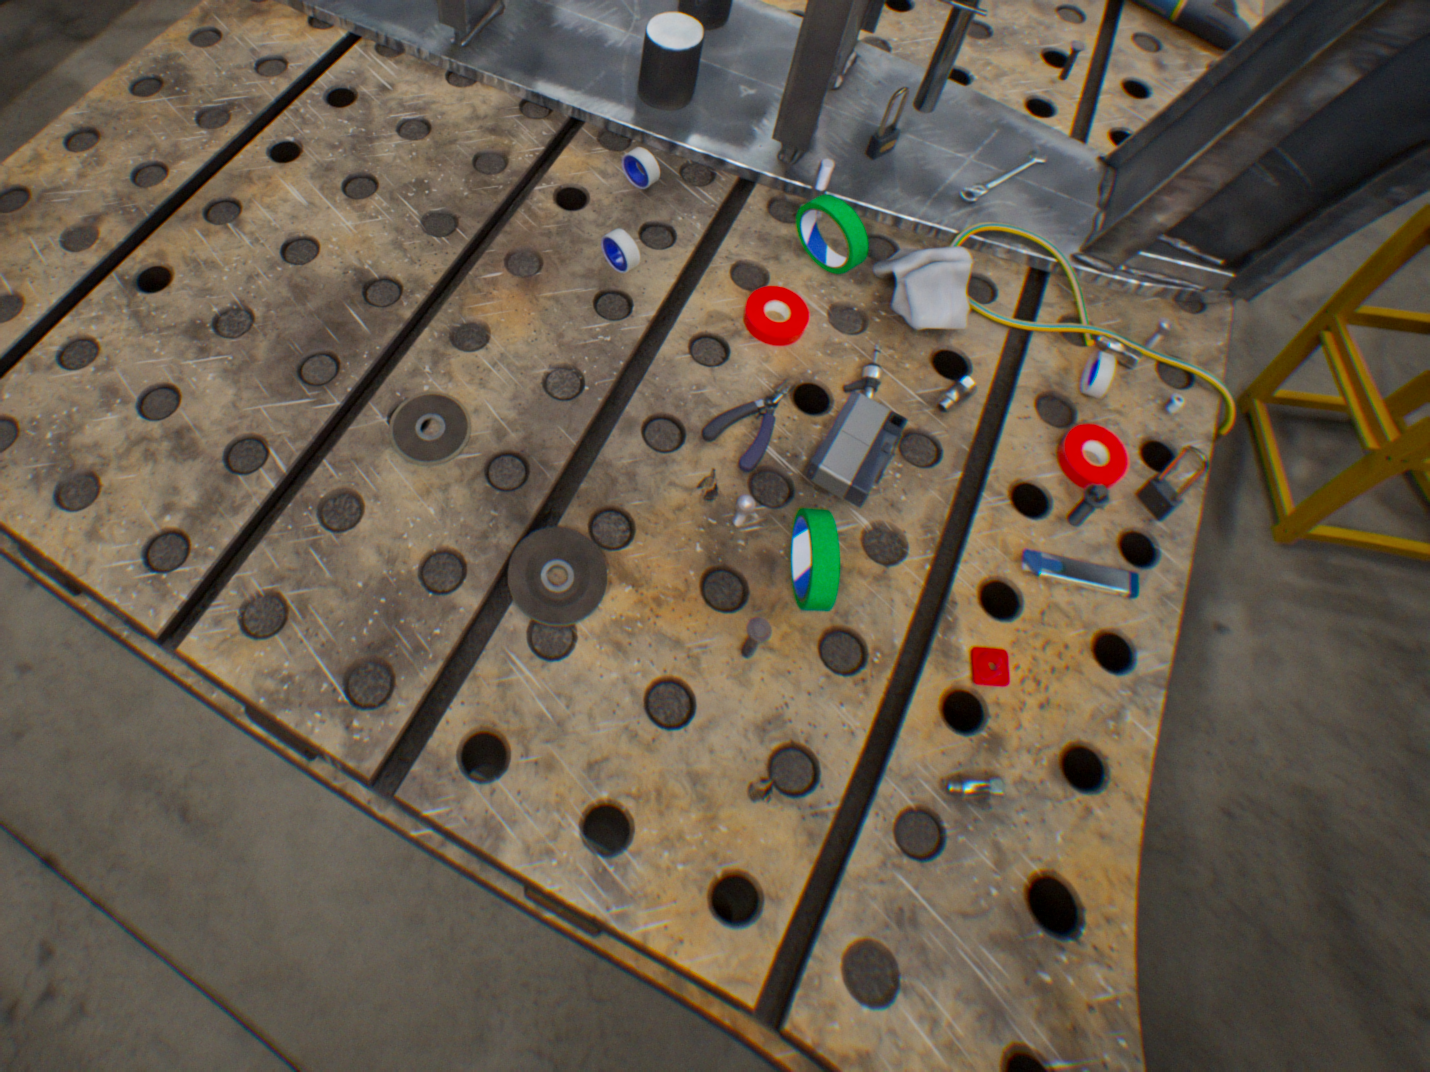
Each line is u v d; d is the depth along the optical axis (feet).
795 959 2.798
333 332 4.071
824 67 4.087
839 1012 2.617
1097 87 5.260
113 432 3.773
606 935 2.974
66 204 4.488
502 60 5.019
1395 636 5.828
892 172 4.562
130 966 4.715
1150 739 3.069
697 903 2.804
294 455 3.724
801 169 4.567
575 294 4.205
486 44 5.095
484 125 4.840
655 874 2.858
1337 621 5.863
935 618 3.399
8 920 4.827
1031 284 4.423
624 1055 4.520
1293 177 3.812
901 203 4.443
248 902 4.927
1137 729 3.090
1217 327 4.124
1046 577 3.424
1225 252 4.196
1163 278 4.167
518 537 3.534
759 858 2.883
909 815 2.964
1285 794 5.273
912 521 3.584
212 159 4.684
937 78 4.486
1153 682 3.187
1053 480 3.683
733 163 4.599
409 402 3.859
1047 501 3.643
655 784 3.027
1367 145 3.570
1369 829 5.225
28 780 5.263
